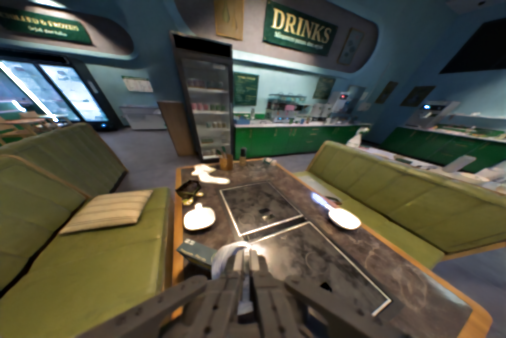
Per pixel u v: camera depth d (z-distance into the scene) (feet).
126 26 10.016
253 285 0.245
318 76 8.311
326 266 1.446
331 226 1.919
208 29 5.300
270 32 5.975
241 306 0.676
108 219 2.495
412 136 10.541
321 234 1.797
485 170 2.674
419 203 2.802
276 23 5.837
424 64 10.431
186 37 4.035
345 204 3.657
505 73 7.970
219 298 0.184
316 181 4.627
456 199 2.398
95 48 10.302
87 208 2.647
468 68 9.030
